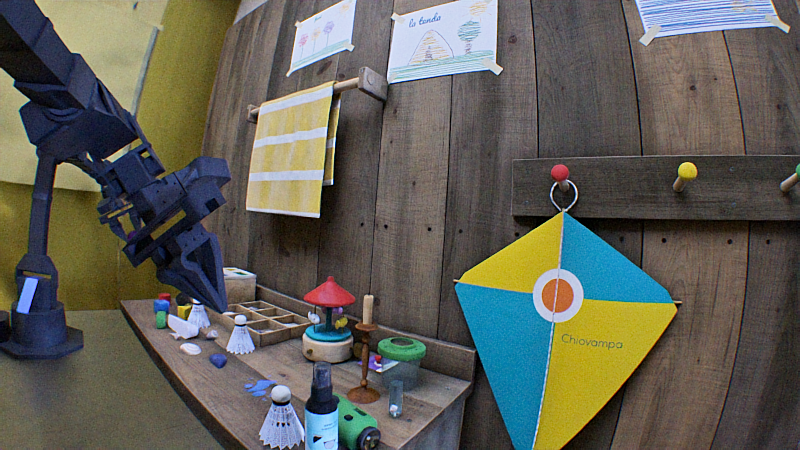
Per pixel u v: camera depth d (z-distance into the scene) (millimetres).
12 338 350
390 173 798
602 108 547
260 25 1306
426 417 465
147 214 261
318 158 804
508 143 643
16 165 765
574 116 576
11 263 746
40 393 277
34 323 380
